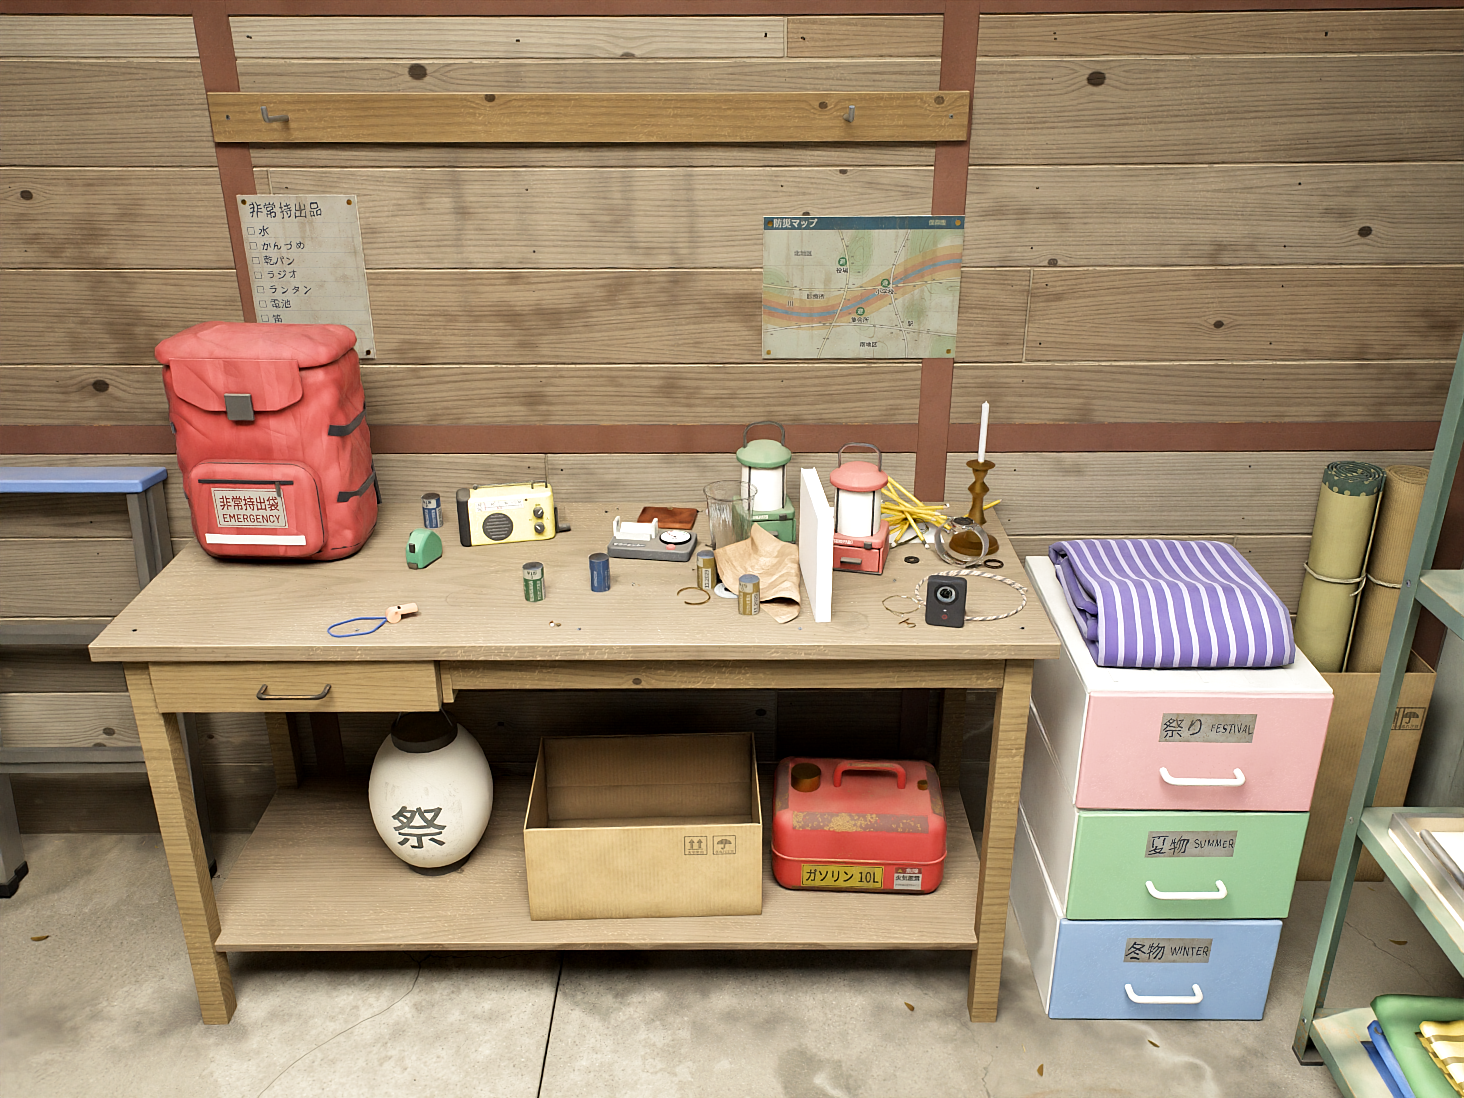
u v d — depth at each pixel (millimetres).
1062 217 2242
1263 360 2353
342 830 2517
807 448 2418
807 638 1945
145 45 2132
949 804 2587
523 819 2546
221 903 2321
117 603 2563
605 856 2215
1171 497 2461
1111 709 2019
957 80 2145
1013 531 2492
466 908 2303
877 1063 2196
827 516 1937
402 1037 2256
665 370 2358
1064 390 2372
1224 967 2231
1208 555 2283
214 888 2630
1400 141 2187
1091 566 2238
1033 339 2333
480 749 2368
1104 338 2332
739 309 2310
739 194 2227
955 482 2450
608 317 2317
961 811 2565
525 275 2286
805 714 2667
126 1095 2146
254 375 2038
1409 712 2467
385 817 2289
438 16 2115
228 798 2758
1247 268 2278
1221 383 2366
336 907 2308
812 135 2162
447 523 2366
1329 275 2283
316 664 1960
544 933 2241
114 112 2174
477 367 2357
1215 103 2162
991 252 2268
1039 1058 2206
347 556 2231
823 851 2284
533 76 2147
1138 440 2410
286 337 2072
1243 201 2230
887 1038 2248
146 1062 2210
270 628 1983
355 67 2143
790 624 1988
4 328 2331
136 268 2290
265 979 2389
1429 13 2106
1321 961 2112
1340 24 2113
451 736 2302
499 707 2661
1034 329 2325
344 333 2134
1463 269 2279
